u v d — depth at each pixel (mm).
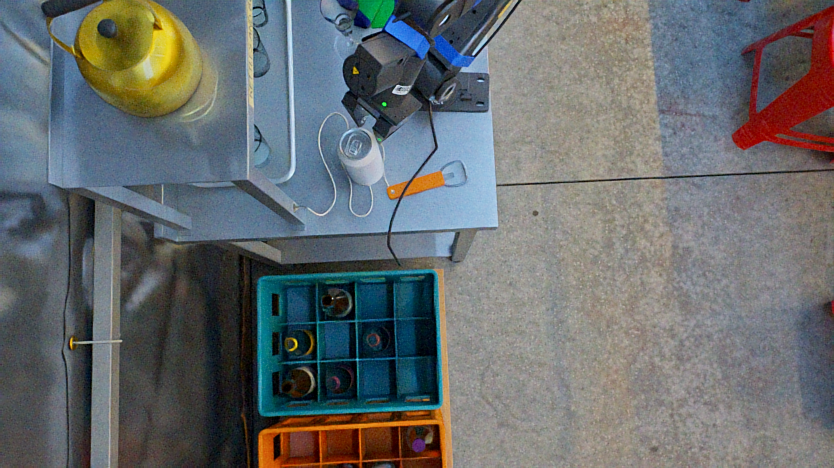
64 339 1017
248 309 2071
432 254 1893
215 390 1706
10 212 918
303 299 1818
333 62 1287
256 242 1633
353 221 1247
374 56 875
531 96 2160
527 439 2022
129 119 864
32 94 976
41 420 949
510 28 2189
